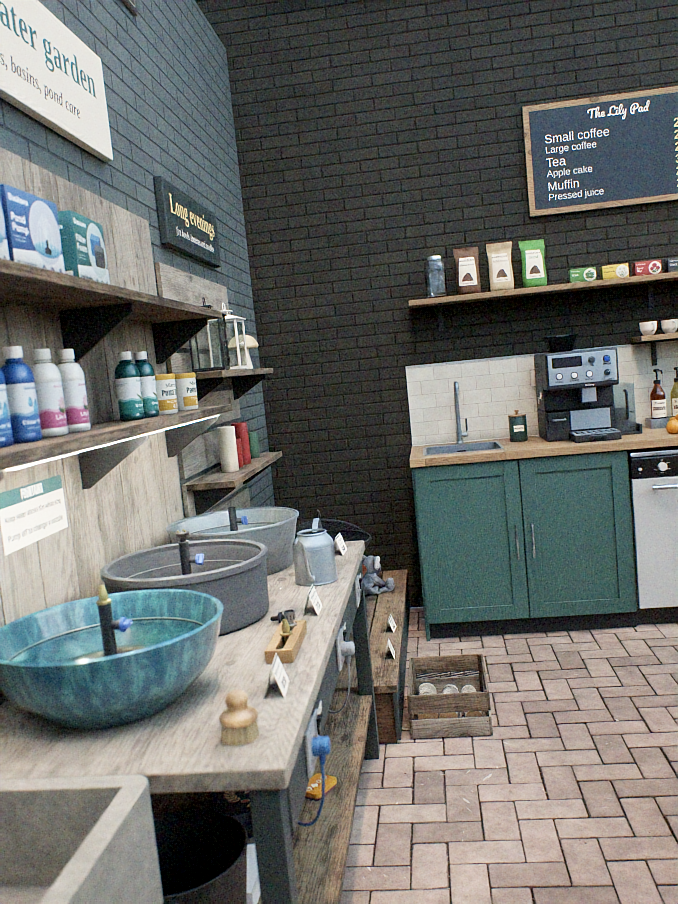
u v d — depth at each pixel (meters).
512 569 3.934
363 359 4.494
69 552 1.991
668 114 4.150
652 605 3.887
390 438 4.528
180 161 3.326
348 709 2.751
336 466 4.581
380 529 4.595
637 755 2.735
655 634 3.835
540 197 4.266
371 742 2.877
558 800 2.509
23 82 1.938
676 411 4.189
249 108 4.403
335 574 2.338
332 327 4.492
